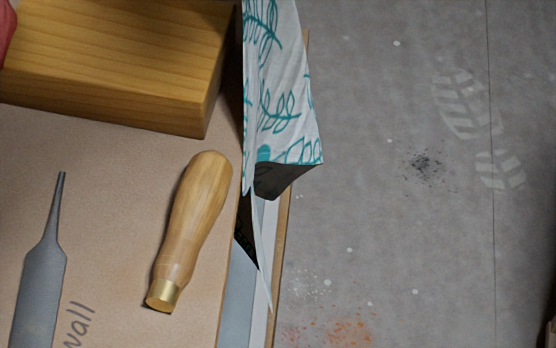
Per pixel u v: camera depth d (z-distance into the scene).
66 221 0.603
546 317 1.579
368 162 1.744
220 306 0.577
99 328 0.563
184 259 0.568
